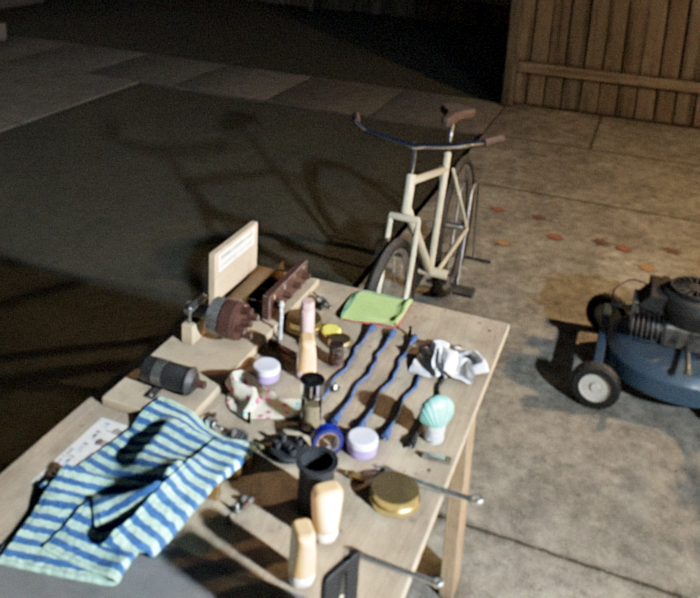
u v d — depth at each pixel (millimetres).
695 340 3158
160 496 1439
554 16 7219
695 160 6131
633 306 3270
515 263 4337
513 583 2355
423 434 1718
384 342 2053
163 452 1578
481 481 2747
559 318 3804
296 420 1745
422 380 1903
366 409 1791
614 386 3098
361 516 1491
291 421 1741
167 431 1641
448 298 3943
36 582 1324
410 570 1375
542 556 2453
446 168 3548
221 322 1924
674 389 3066
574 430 3025
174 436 1628
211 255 2119
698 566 2446
